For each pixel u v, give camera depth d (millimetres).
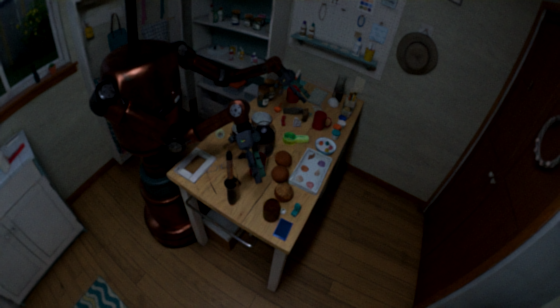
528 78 983
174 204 1347
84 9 1072
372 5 1416
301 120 1567
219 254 1607
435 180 2009
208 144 1274
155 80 834
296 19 1761
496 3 1006
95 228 1469
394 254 1821
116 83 729
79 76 1280
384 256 1799
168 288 1348
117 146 1844
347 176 2367
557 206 551
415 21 1381
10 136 843
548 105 755
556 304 648
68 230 1225
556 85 697
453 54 1370
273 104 1648
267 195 1110
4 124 774
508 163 1044
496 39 1137
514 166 982
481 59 1274
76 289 1105
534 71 921
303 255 1719
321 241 1825
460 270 1152
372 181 2361
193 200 1281
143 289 1290
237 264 1583
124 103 763
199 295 1371
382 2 1370
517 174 934
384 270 1710
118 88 738
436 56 1422
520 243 710
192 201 1274
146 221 1463
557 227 542
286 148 1355
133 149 976
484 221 1118
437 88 1570
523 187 851
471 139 1628
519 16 953
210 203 1023
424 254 1756
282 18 1683
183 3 1933
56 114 1191
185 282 1408
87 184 1671
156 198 1295
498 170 1135
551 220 572
